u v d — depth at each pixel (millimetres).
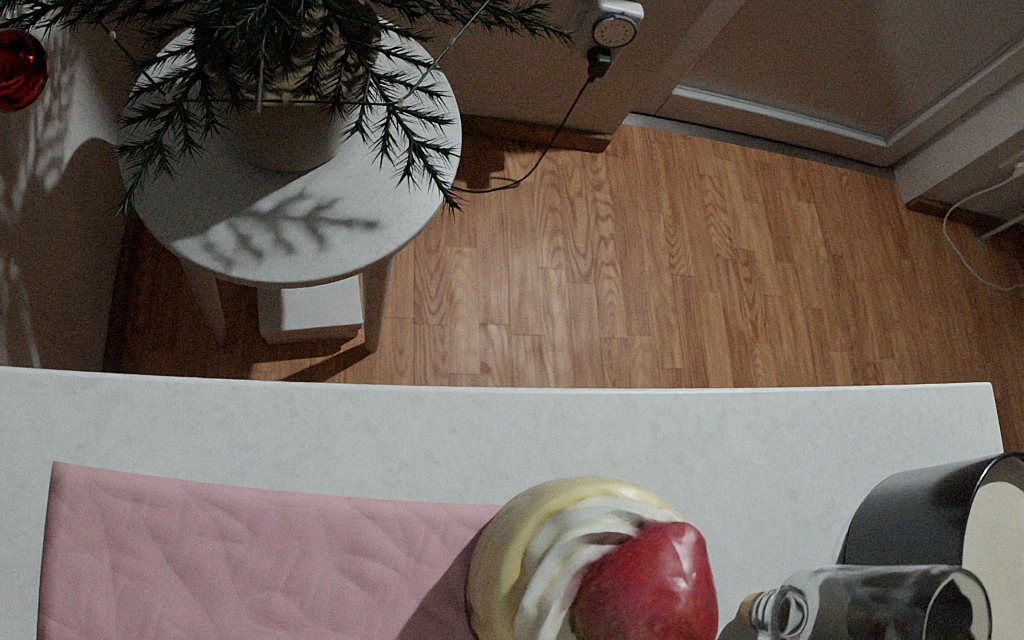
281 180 577
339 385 215
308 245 565
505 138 1165
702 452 245
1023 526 212
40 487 173
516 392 232
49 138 581
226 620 179
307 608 187
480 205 1111
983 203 1458
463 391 226
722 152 1325
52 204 610
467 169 1128
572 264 1124
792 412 263
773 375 1172
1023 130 1114
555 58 971
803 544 244
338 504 201
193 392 199
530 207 1138
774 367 1179
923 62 1110
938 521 205
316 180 587
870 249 1374
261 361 921
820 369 1211
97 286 773
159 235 527
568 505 182
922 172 1409
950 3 940
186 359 888
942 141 1340
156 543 180
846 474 261
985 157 1233
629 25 815
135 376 195
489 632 175
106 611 168
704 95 1237
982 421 301
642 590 156
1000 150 1200
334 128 533
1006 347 1441
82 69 640
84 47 633
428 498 211
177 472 189
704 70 1180
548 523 178
